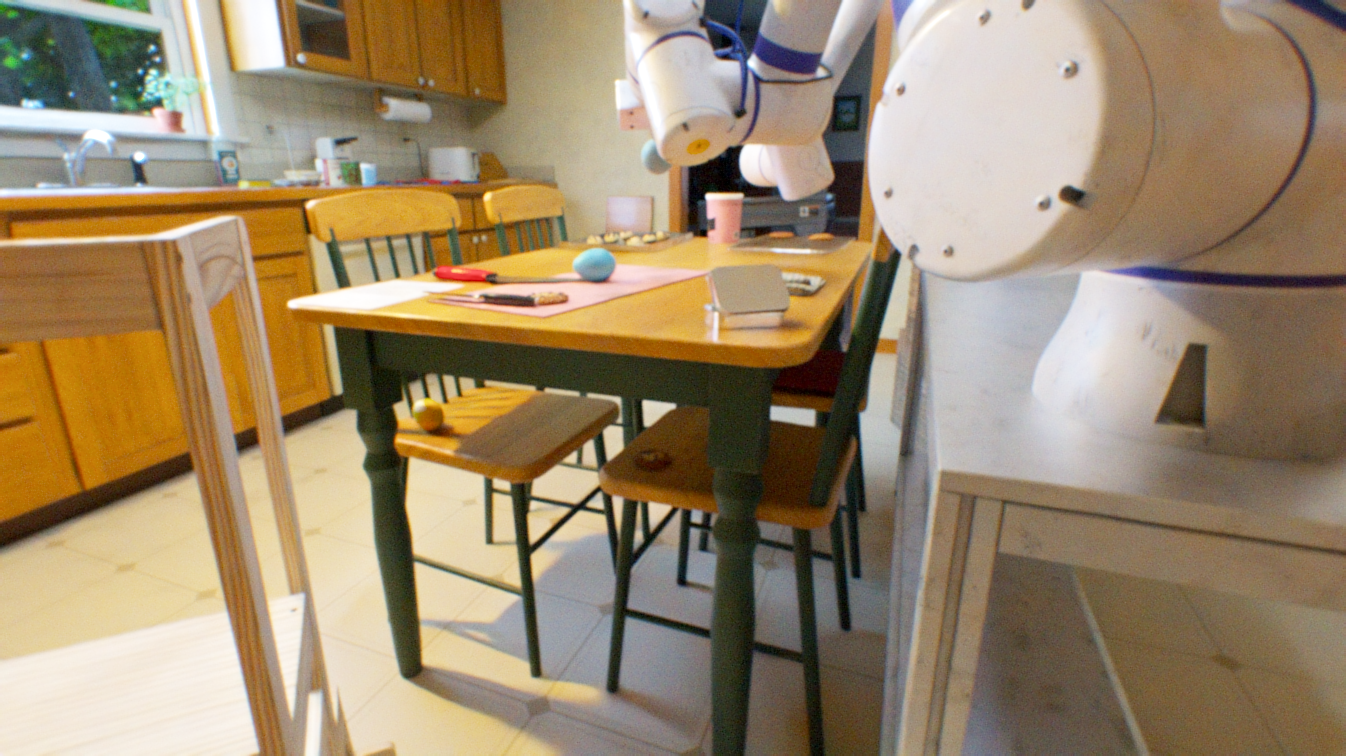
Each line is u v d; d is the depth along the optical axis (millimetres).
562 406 1442
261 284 2280
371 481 1149
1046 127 317
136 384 1934
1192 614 1428
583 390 934
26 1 2132
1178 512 376
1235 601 1470
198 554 1708
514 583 1568
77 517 1906
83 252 390
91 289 396
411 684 1258
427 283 1208
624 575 1164
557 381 947
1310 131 356
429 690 1242
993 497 413
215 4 2630
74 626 1435
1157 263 417
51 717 581
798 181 1186
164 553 1714
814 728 1076
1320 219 404
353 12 2856
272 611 720
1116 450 444
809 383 1504
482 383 1569
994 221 349
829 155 7592
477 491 2034
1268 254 415
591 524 1832
